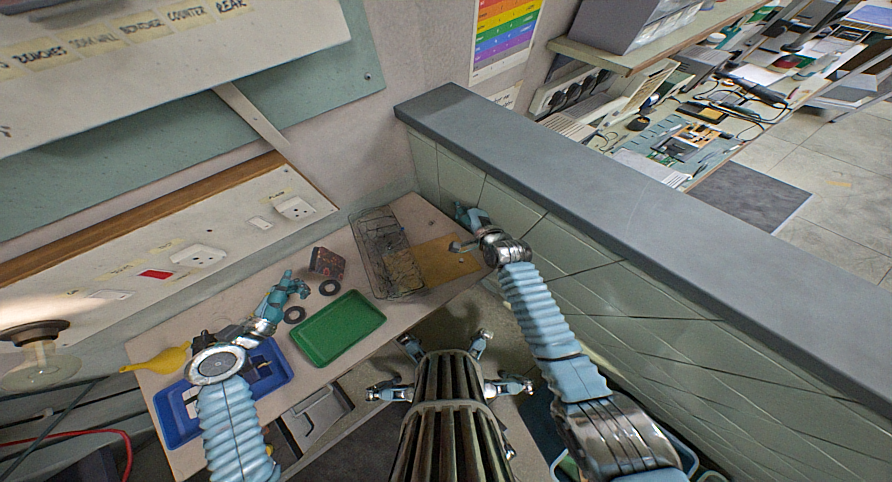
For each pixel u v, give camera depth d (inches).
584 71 27.97
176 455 18.51
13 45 6.01
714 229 11.98
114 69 7.21
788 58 41.05
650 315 16.17
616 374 32.33
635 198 13.04
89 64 6.89
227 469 11.38
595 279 17.59
